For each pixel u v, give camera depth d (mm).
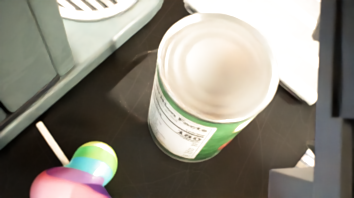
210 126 209
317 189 58
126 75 323
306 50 341
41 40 227
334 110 57
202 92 209
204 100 207
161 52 212
